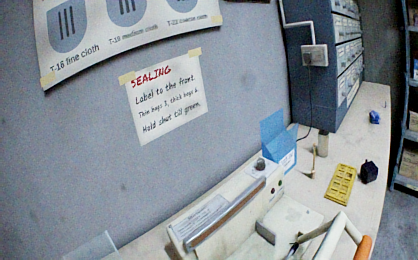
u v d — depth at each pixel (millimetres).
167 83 527
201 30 564
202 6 537
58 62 329
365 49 1374
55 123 355
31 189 317
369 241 175
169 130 553
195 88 583
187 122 587
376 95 889
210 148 654
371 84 1080
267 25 738
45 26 286
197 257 337
